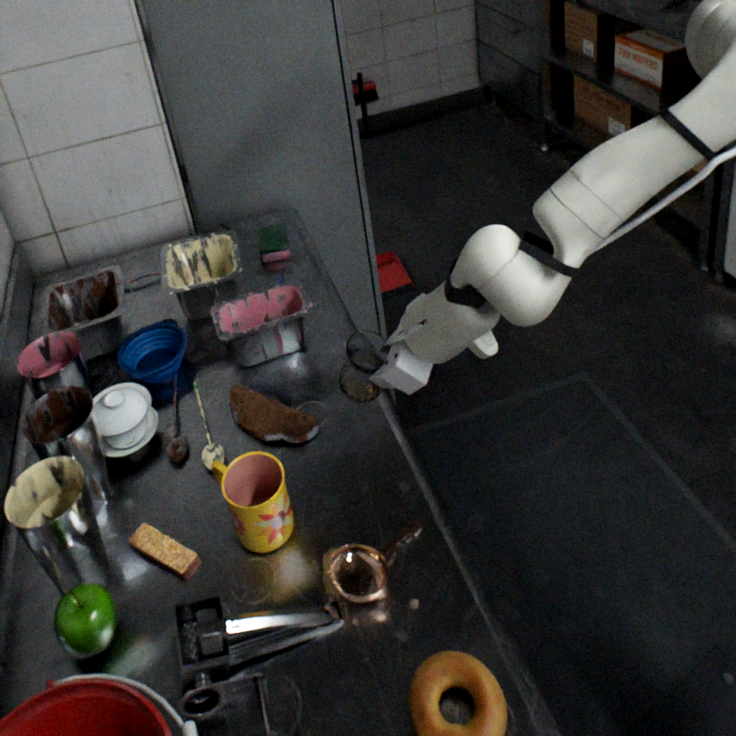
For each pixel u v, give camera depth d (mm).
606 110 3140
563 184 705
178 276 1529
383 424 1150
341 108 1748
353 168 1822
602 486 1939
